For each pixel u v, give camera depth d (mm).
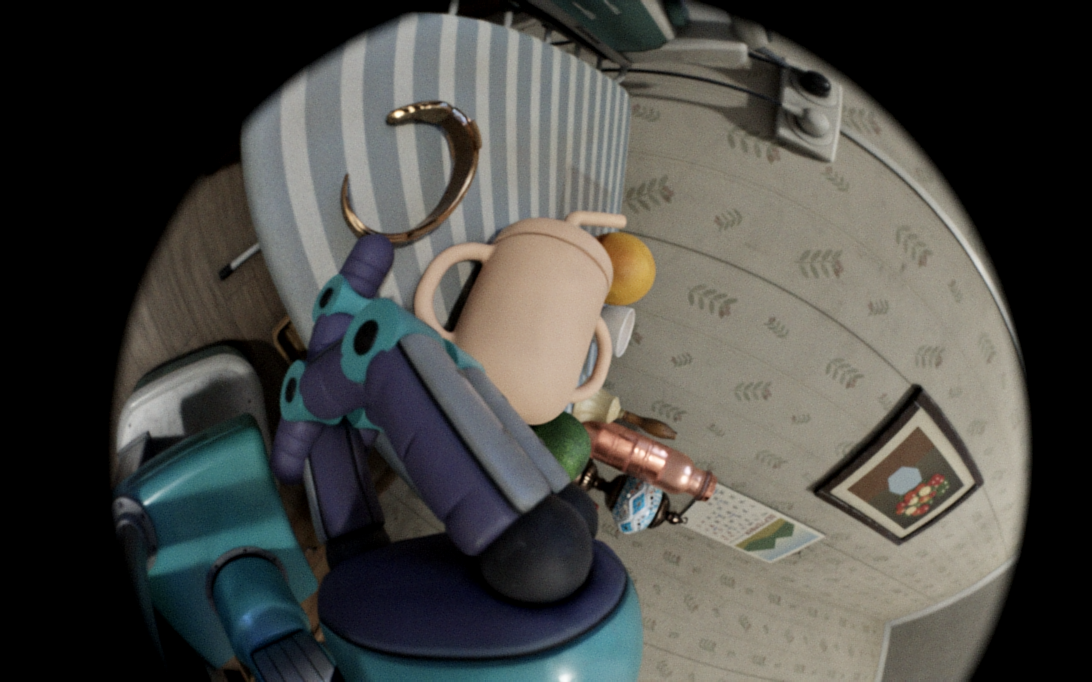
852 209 133
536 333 108
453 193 78
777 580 891
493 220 124
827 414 376
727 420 522
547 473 52
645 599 904
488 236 128
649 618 864
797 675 657
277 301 411
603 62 114
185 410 159
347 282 52
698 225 288
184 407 155
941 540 267
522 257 106
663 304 416
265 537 197
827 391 349
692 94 126
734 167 194
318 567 591
